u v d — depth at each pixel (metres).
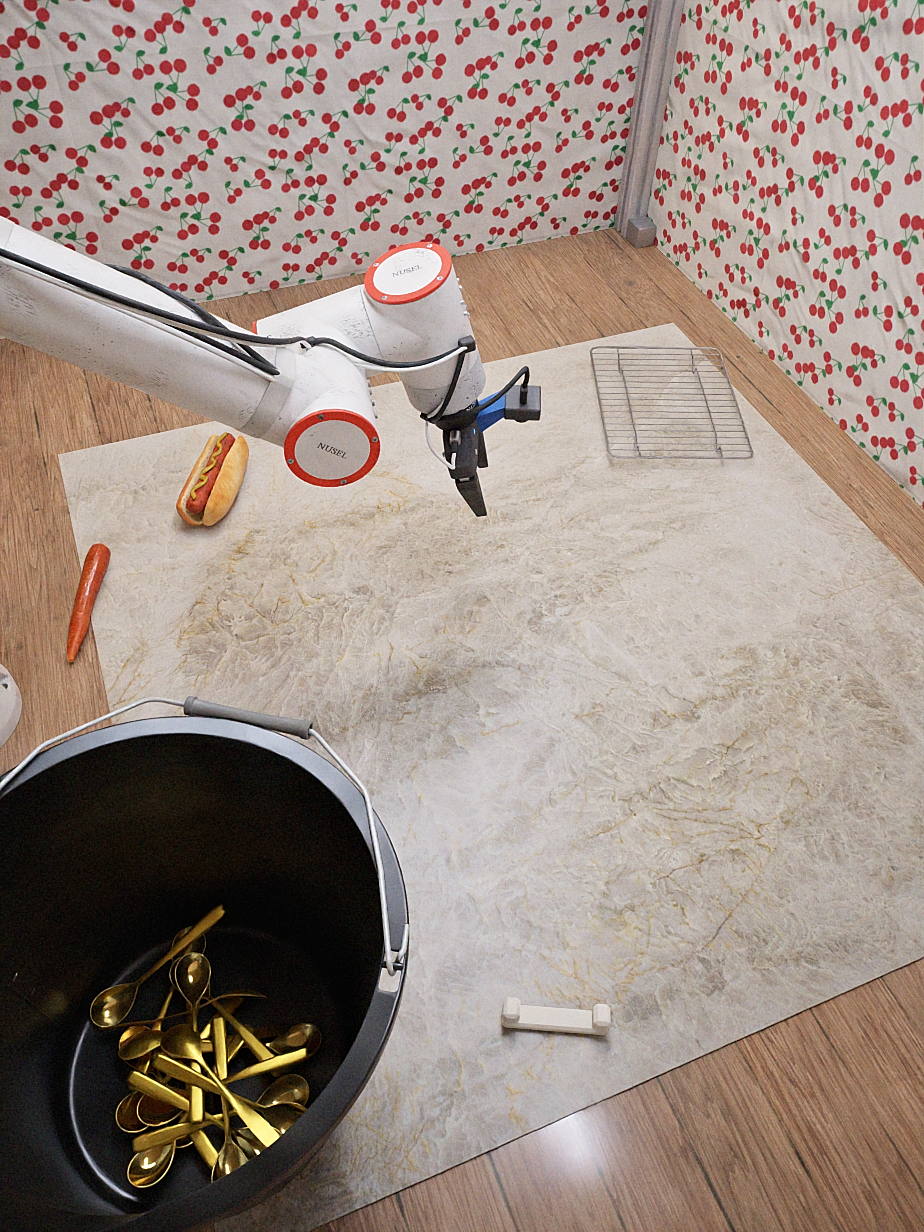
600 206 1.714
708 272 1.592
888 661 1.112
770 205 1.408
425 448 1.336
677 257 1.664
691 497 1.285
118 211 1.412
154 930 0.847
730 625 1.141
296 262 1.573
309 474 0.816
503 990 0.856
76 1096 0.776
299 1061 0.765
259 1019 0.819
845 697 1.077
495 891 0.917
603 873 0.932
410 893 0.913
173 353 0.720
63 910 0.758
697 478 1.310
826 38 1.226
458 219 1.628
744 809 0.981
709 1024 0.842
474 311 1.566
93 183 1.372
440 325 0.858
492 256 1.679
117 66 1.280
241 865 0.810
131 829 0.760
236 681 1.068
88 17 1.229
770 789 0.997
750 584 1.185
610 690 1.074
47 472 1.286
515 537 1.227
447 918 0.898
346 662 1.090
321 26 1.338
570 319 1.558
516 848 0.946
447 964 0.870
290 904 0.824
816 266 1.353
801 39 1.266
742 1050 0.831
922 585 1.192
